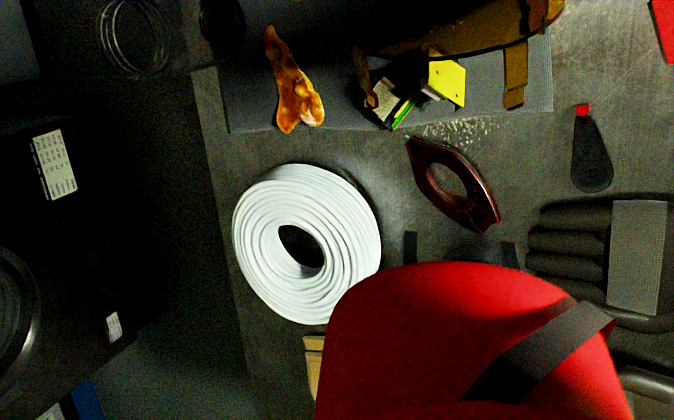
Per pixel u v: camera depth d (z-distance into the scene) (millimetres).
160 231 2047
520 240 521
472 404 93
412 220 563
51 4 1835
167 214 1995
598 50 431
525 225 513
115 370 2563
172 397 2448
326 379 129
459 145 510
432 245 564
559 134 468
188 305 2147
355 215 543
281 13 534
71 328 1826
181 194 1924
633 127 442
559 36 439
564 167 477
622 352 521
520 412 91
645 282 463
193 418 2442
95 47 1826
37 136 1655
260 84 575
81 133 1817
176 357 2316
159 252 2097
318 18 519
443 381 111
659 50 414
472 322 122
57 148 1719
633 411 515
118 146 1962
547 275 513
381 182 561
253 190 569
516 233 520
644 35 414
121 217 2002
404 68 502
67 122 1743
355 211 544
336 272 560
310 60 540
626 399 514
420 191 546
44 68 1922
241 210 585
